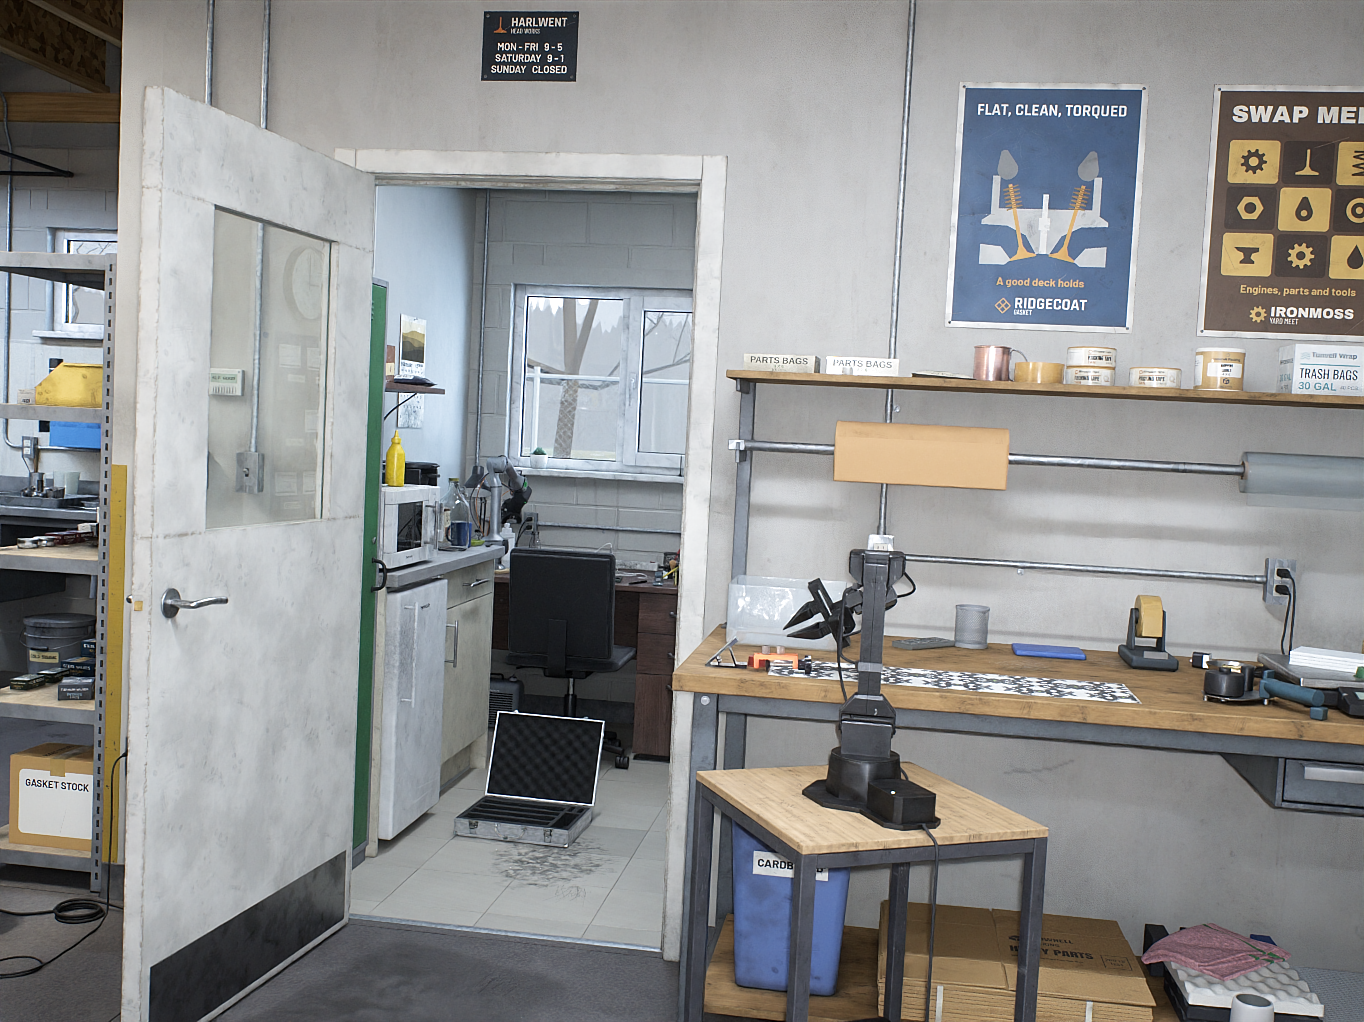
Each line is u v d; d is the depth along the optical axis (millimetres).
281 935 3312
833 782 2409
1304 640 3255
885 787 2307
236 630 3034
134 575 2728
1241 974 2929
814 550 3426
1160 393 2999
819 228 3382
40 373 6731
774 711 2742
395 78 3530
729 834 3396
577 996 3280
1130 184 3259
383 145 3545
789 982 2168
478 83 3497
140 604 2725
